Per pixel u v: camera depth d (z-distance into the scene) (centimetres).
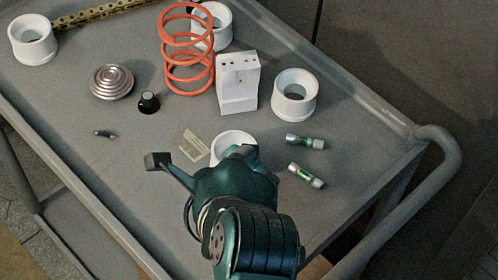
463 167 104.9
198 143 91.7
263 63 100.1
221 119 94.1
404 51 99.3
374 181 89.3
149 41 101.7
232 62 88.4
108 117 93.5
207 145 91.5
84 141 91.1
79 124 92.7
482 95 92.4
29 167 169.9
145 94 92.9
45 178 168.3
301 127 93.8
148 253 80.0
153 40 101.9
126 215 85.1
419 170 114.4
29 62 97.6
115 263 143.0
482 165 101.2
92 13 102.1
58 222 147.9
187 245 83.1
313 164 90.5
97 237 146.2
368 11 100.1
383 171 90.3
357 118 95.1
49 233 143.9
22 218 161.8
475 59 89.4
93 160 89.5
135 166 89.2
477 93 92.9
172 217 85.2
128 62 99.2
